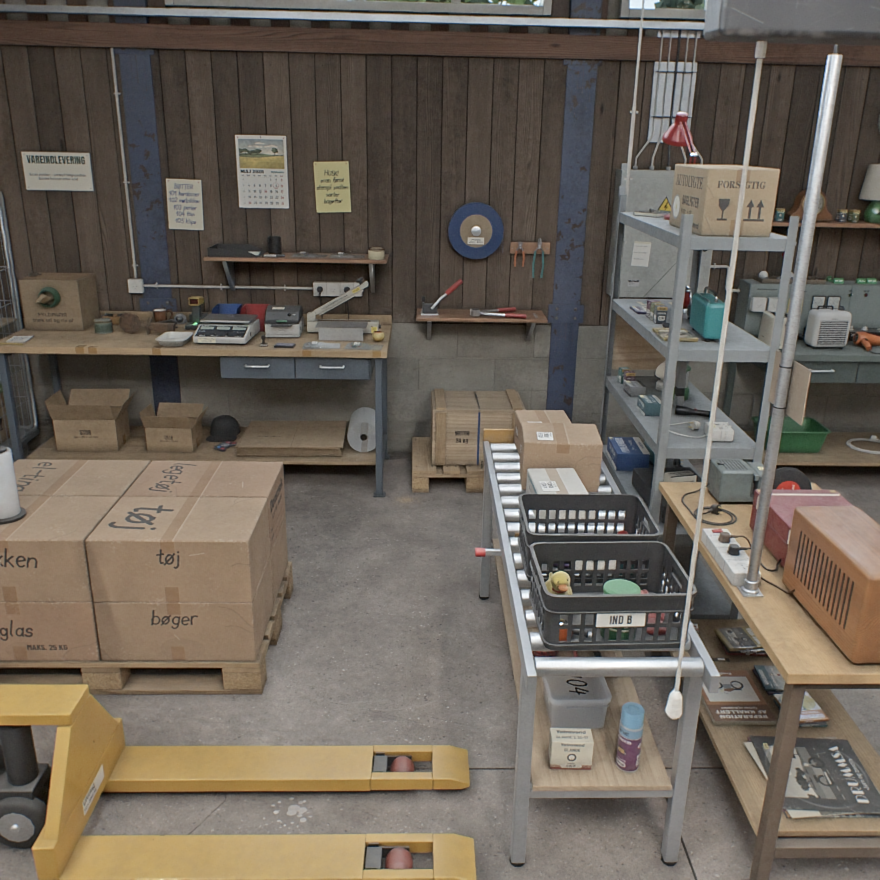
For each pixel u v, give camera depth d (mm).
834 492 2820
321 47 4798
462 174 5077
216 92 4885
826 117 2029
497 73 4894
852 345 5039
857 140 5075
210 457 4979
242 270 5232
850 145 5083
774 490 2826
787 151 5085
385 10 4762
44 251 5161
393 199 5114
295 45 4790
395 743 2959
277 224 5145
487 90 4923
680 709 824
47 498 3303
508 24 4754
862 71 4945
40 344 4650
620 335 4222
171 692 3185
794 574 2421
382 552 4311
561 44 4827
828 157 5103
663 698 3229
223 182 5054
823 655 2180
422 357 5453
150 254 5179
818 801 2445
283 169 5034
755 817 2408
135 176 5024
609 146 5047
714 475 3107
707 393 5590
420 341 5415
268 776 2678
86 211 5089
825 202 5037
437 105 4943
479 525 4635
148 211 5093
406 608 3805
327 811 2655
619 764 2439
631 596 2176
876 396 5629
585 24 4753
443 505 4876
